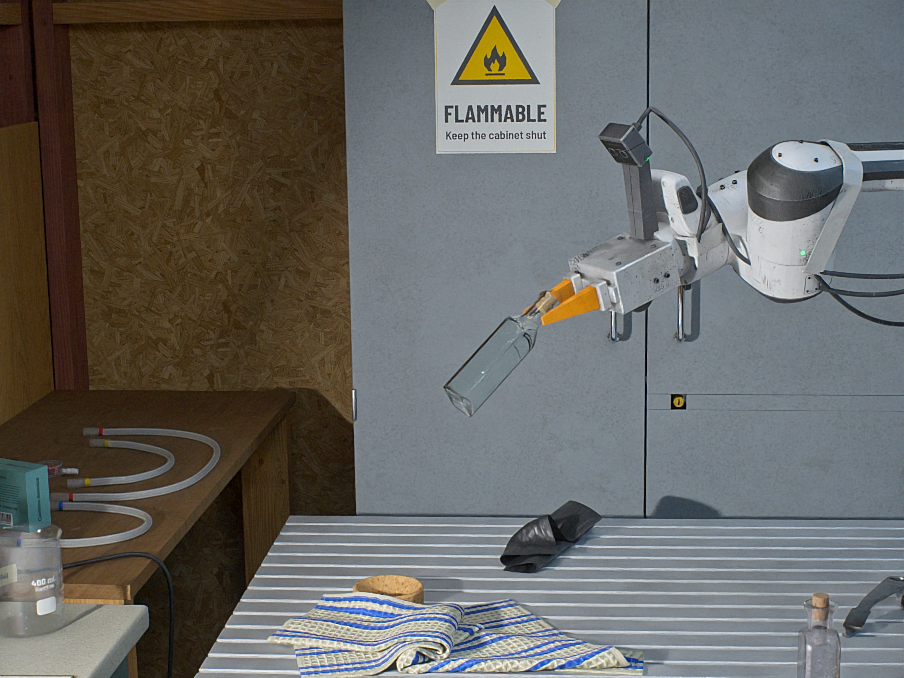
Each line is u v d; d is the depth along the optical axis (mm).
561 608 2001
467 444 2537
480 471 2543
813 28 2366
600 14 2392
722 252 1779
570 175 2442
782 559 2173
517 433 2526
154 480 2424
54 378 3158
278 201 3048
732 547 2223
